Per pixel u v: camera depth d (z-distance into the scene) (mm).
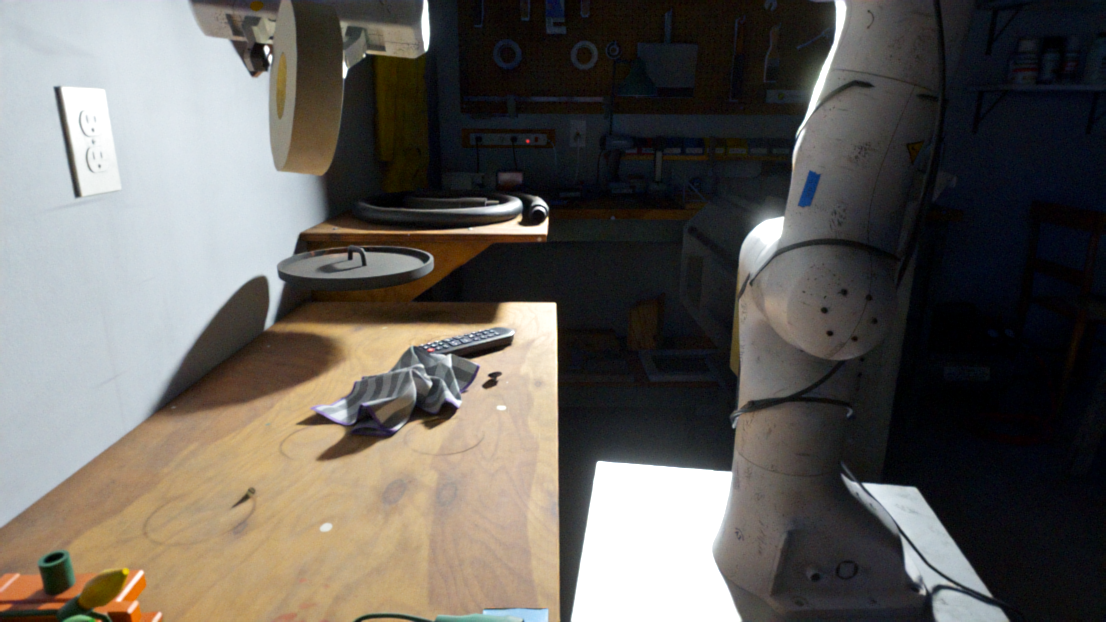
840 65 592
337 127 487
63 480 691
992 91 2814
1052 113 2929
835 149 591
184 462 725
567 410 2844
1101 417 2274
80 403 715
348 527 613
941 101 520
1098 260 3020
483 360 1030
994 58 2866
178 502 651
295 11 471
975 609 684
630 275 3133
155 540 593
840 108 588
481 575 550
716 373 2267
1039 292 3155
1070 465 2341
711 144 2807
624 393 2644
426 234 1326
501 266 3121
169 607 512
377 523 619
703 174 3003
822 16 2796
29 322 645
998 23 2827
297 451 750
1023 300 2949
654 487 905
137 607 466
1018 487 2272
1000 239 3085
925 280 2488
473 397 895
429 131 2709
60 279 685
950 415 2817
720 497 882
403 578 546
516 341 1117
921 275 2483
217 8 556
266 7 558
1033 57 2748
